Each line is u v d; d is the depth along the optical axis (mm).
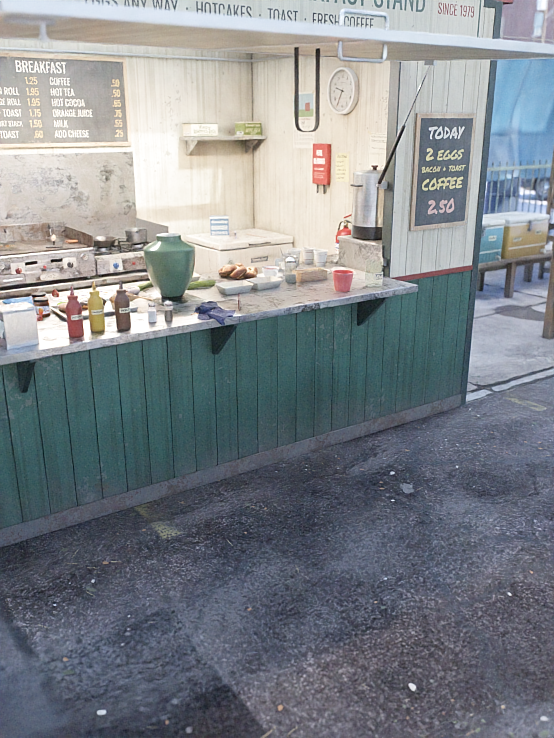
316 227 5444
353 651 2433
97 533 3137
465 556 2963
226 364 3438
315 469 3709
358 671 2344
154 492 3399
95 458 3180
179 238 3351
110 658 2404
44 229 5167
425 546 3033
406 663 2378
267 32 1889
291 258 3697
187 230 5841
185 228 5826
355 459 3818
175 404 3338
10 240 5055
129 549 3019
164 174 5597
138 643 2473
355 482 3574
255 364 3536
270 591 2745
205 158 5756
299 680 2307
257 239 5538
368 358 3964
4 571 2873
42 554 2986
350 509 3325
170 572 2863
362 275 3922
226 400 3497
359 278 3847
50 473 3077
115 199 5428
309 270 3863
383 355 4024
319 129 5197
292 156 5533
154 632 2526
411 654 2418
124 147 5360
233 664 2376
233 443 3594
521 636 2501
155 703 2217
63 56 4920
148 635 2511
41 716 2170
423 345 4189
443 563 2916
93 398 3102
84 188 5274
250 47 2634
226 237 5639
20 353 2619
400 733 2106
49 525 3135
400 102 3597
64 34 2260
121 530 3160
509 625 2556
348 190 5052
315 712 2182
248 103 5836
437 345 4258
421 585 2778
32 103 4898
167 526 3190
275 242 5612
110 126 5240
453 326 4292
